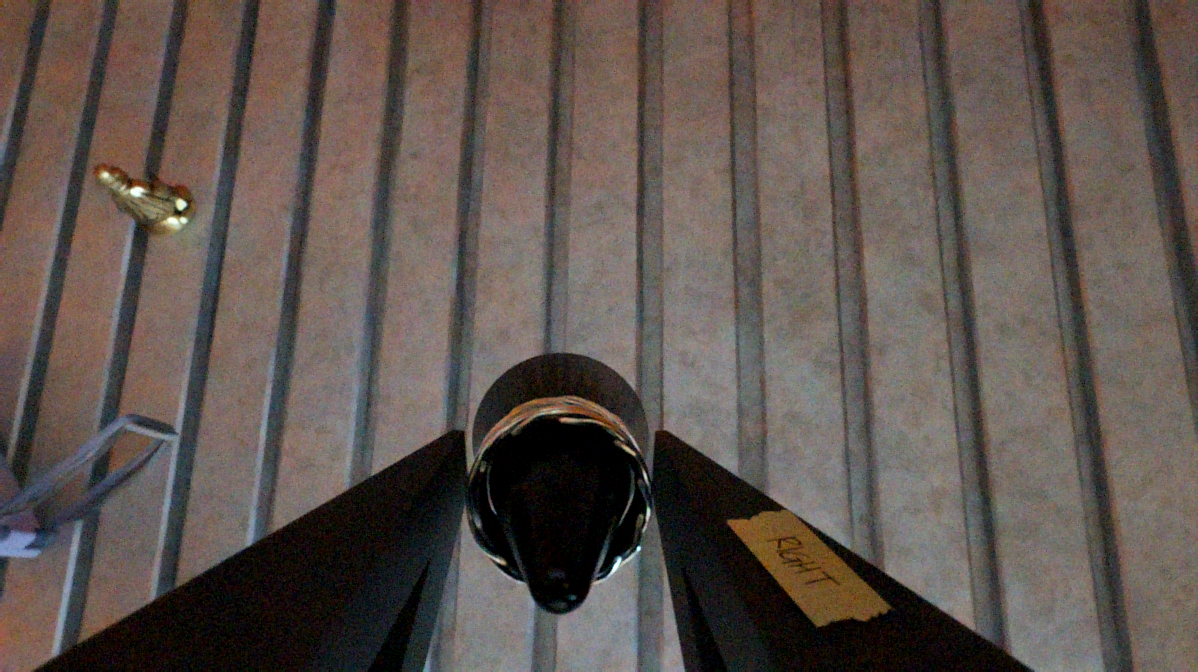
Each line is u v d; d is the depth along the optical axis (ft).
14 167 1.393
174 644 0.209
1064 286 1.080
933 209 1.094
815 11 1.197
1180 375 0.993
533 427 0.370
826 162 1.135
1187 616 0.928
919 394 1.036
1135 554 0.952
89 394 1.225
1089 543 0.965
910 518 1.000
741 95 1.225
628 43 1.233
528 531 0.293
